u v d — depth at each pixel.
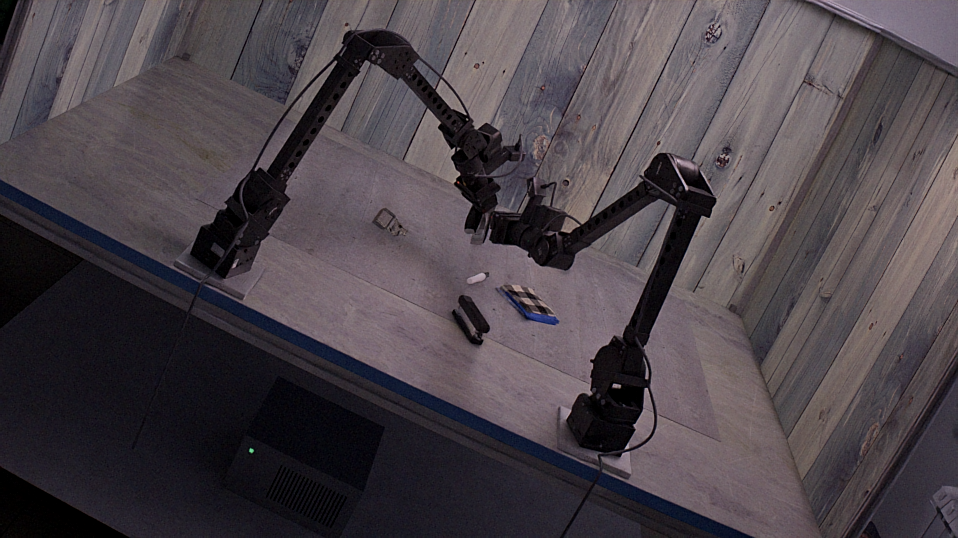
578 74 3.186
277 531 2.481
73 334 2.942
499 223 2.501
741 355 2.832
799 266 2.859
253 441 2.528
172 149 2.694
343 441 2.659
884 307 2.240
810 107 3.050
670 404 2.372
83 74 2.660
